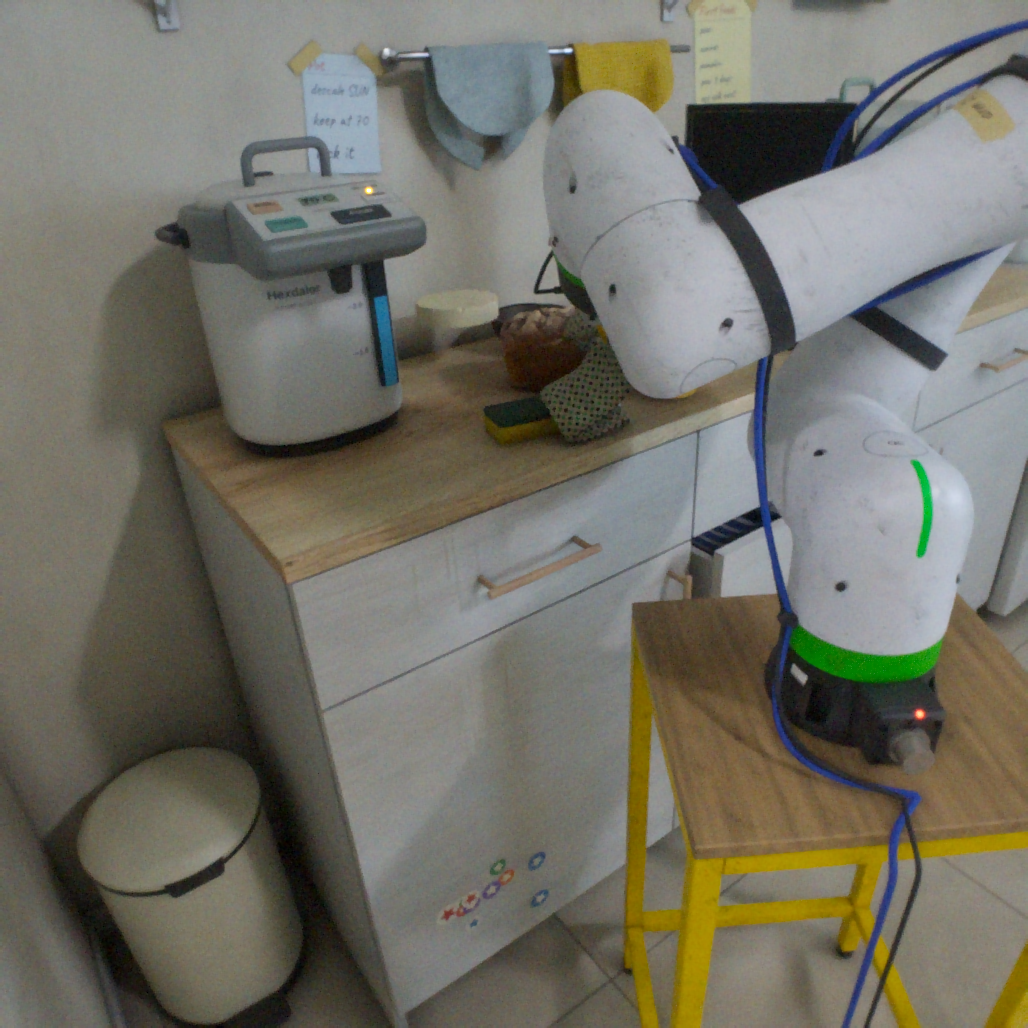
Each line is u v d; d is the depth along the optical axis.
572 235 0.567
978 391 1.400
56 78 0.841
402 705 0.854
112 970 1.237
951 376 1.316
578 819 1.143
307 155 1.032
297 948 1.218
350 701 0.810
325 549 0.721
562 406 0.877
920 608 0.607
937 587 0.601
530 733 1.002
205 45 0.914
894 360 0.707
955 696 0.714
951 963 1.170
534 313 1.011
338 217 0.744
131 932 1.036
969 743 0.663
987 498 1.609
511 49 1.070
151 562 1.114
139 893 0.976
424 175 1.138
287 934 1.181
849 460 0.615
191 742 1.262
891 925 1.234
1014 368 1.458
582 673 1.018
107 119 0.885
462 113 1.067
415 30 1.051
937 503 0.567
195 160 0.956
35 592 1.034
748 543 1.035
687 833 0.619
